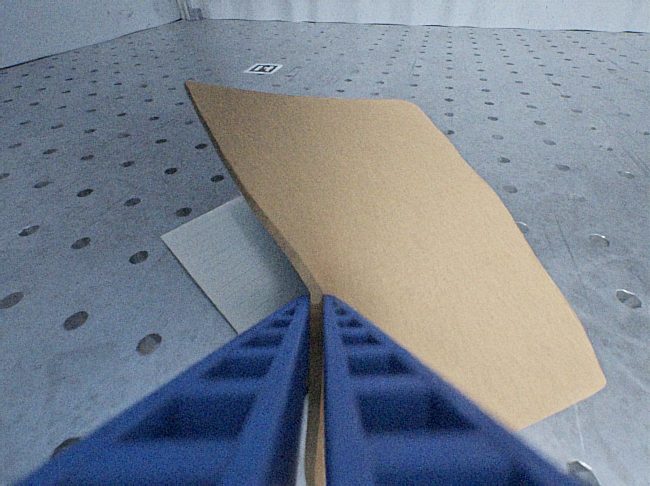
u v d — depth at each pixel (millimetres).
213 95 146
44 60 569
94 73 501
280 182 121
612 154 281
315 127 167
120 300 172
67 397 135
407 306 131
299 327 59
